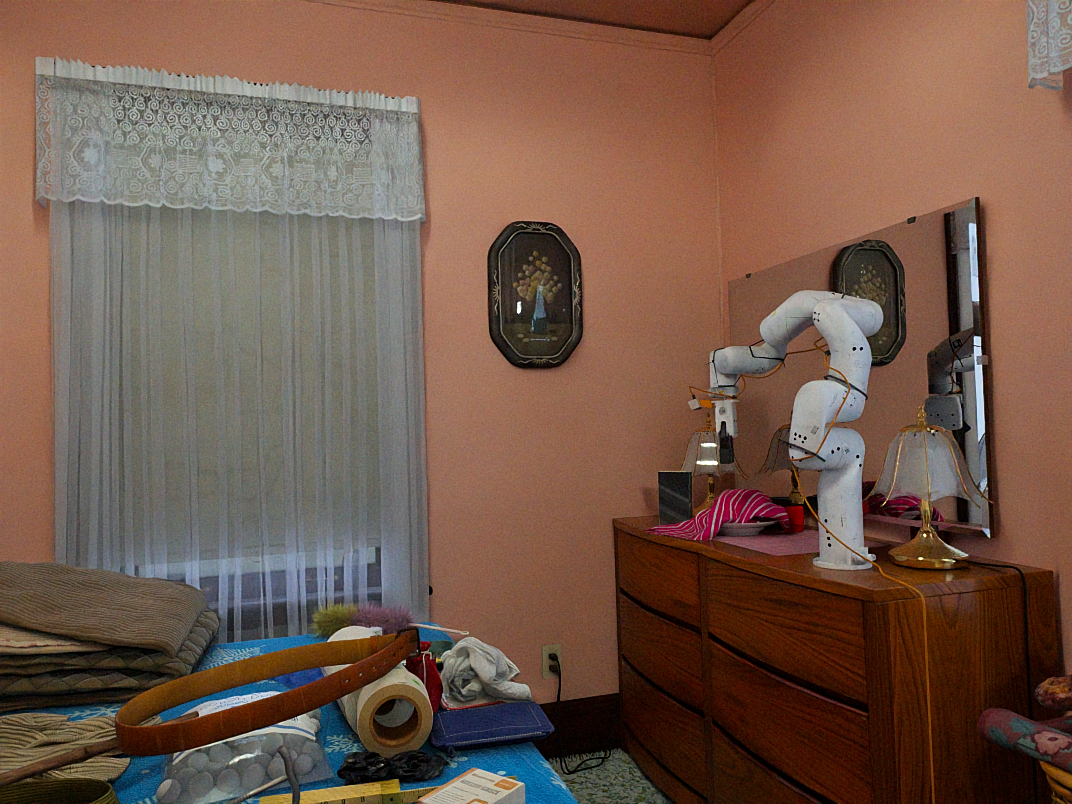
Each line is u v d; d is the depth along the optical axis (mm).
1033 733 1320
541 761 1192
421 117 2603
